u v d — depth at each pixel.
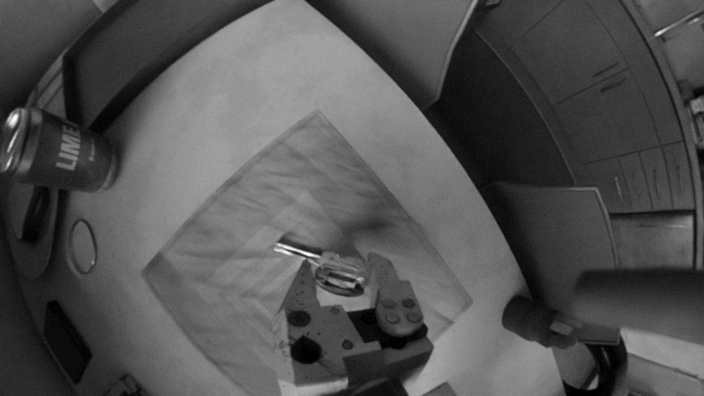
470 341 0.201
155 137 0.173
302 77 0.196
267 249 0.182
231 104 0.186
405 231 0.197
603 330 0.195
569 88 0.793
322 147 0.193
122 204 0.163
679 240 0.409
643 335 0.738
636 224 0.699
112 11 0.145
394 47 0.303
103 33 0.157
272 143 0.188
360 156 0.197
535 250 0.309
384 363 0.073
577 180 1.121
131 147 0.168
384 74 0.207
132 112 0.169
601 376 0.433
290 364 0.065
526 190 0.254
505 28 0.887
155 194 0.170
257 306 0.177
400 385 0.062
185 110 0.179
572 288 0.256
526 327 0.166
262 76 0.191
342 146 0.195
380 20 0.283
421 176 0.204
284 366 0.065
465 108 1.040
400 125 0.204
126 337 0.151
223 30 0.188
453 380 0.196
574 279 0.249
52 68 0.133
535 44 0.803
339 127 0.197
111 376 0.138
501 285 0.209
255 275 0.179
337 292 0.128
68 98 0.133
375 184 0.197
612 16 0.342
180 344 0.163
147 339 0.156
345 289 0.134
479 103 1.058
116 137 0.164
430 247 0.200
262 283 0.179
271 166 0.187
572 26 0.548
